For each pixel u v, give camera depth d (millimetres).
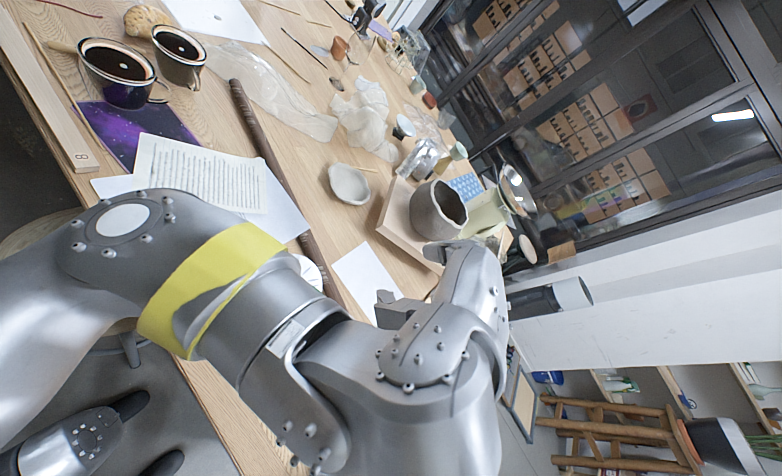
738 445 1584
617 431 1960
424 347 97
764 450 1855
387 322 186
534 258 2511
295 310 116
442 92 2759
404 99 1359
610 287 2112
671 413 1892
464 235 1110
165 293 106
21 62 369
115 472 730
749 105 1683
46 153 895
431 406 79
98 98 428
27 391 105
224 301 111
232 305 111
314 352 111
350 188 757
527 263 2841
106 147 407
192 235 122
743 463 1559
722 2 1603
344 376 99
